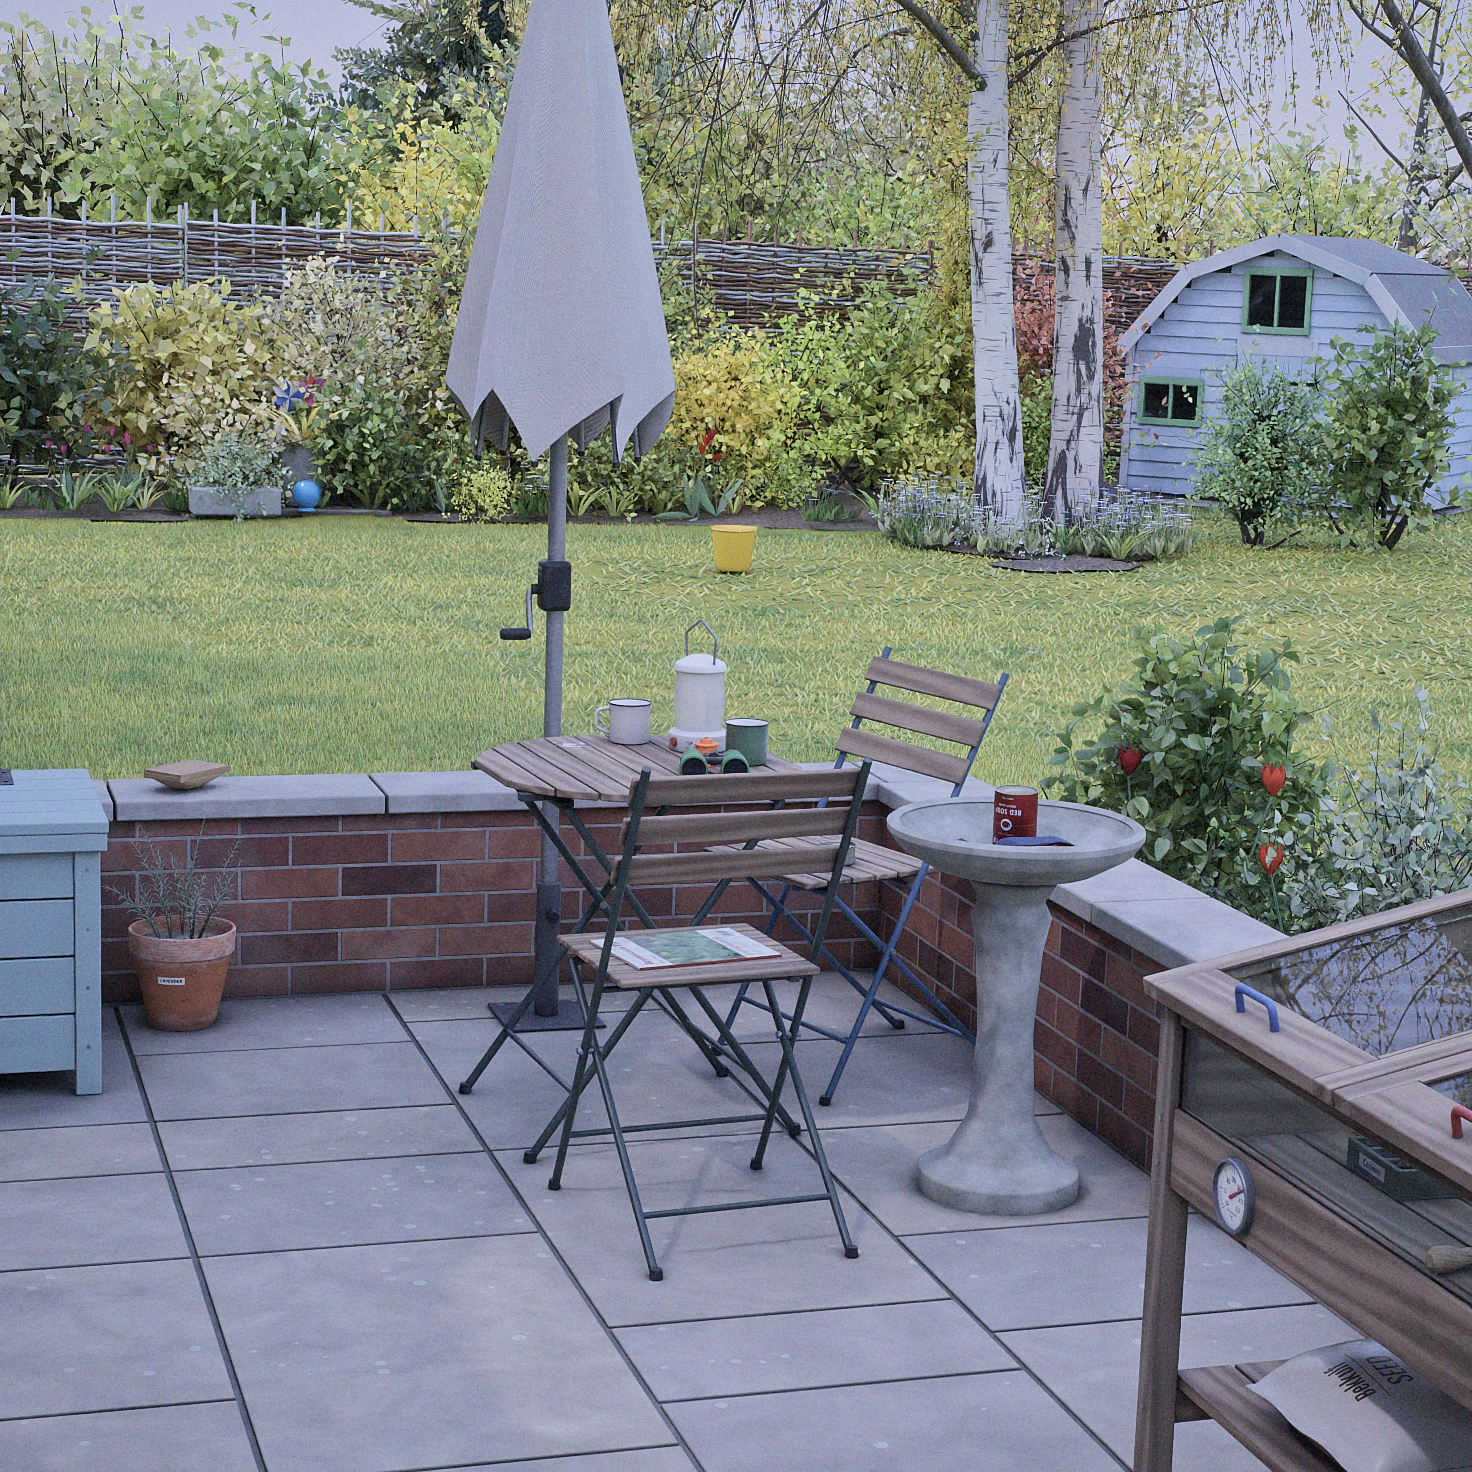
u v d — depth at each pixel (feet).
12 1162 16.918
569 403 19.074
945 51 57.696
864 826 21.918
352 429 57.941
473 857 21.019
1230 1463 13.274
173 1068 18.912
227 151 72.691
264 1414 13.449
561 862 21.231
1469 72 104.387
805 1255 15.815
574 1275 15.407
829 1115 18.379
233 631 41.622
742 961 16.222
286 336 59.170
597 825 21.265
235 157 72.671
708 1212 16.462
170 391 58.885
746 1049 19.821
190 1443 13.100
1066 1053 18.628
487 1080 18.892
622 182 19.275
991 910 16.607
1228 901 20.467
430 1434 13.289
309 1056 19.293
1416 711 37.704
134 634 40.504
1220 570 54.142
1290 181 79.363
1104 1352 14.566
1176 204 75.756
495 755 17.943
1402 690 39.703
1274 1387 11.833
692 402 61.365
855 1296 15.222
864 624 44.324
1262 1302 15.340
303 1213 16.218
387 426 58.591
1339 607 48.783
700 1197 16.716
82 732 32.808
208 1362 14.042
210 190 72.819
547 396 19.114
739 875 15.779
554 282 19.047
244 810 20.357
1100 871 16.272
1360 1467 11.136
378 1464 12.946
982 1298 15.258
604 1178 16.995
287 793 20.580
